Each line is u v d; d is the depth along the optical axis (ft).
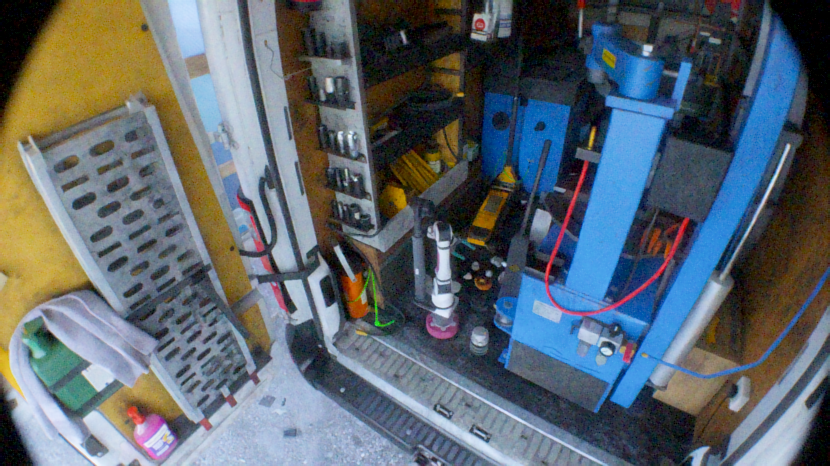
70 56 2.276
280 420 7.060
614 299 3.974
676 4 8.422
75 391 2.739
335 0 3.788
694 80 2.726
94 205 2.497
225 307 3.887
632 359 4.276
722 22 7.896
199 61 8.756
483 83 8.558
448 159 7.317
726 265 3.170
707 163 2.699
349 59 4.108
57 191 2.242
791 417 2.109
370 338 6.256
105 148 2.745
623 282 4.224
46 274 2.616
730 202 2.801
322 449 6.611
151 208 2.895
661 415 4.919
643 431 4.775
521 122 8.459
